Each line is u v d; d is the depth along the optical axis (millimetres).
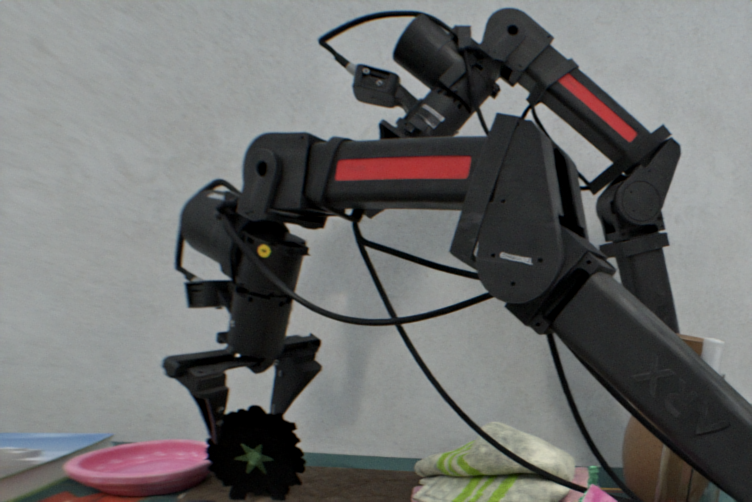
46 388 539
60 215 501
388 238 643
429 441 746
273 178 317
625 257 611
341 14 528
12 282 506
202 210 342
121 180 507
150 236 528
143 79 491
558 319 325
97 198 505
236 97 518
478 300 389
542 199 293
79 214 505
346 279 638
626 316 319
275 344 396
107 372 552
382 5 539
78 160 493
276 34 514
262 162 318
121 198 511
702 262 807
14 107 474
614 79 674
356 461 621
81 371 544
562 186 367
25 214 494
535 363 767
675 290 806
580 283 339
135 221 520
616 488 690
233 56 507
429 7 558
